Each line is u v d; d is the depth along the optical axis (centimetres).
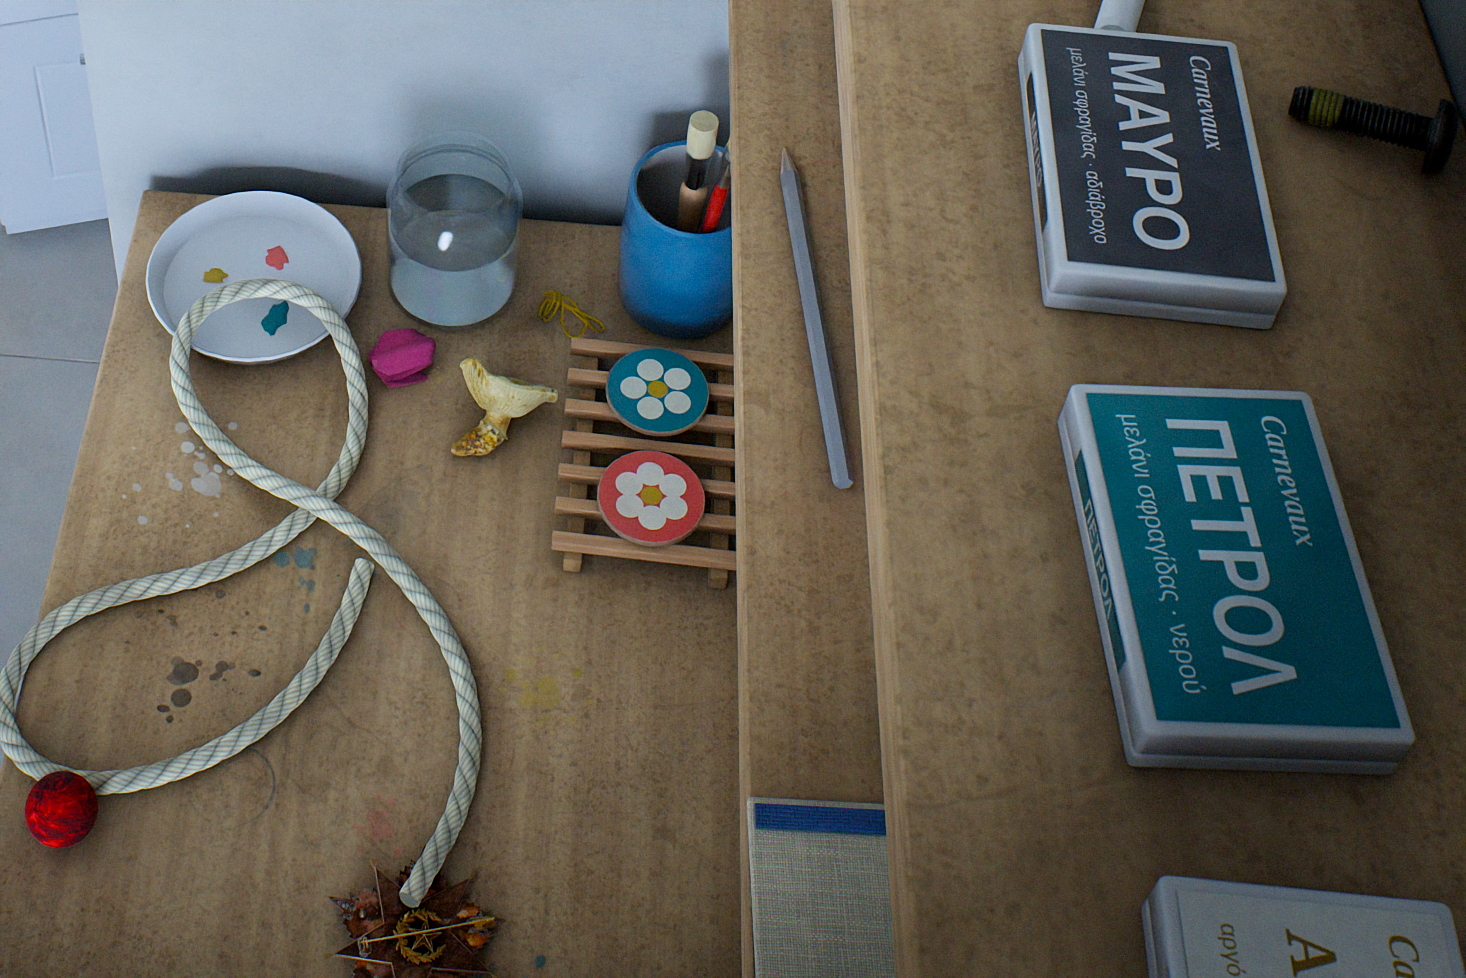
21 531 203.8
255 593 114.8
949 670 44.2
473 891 103.2
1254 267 50.0
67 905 102.5
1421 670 44.2
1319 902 39.2
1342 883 40.9
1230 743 41.7
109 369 125.4
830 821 66.9
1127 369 49.8
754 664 71.4
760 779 68.4
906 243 52.5
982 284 51.6
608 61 125.7
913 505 47.1
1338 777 42.5
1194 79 54.5
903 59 57.1
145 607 114.1
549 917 102.3
